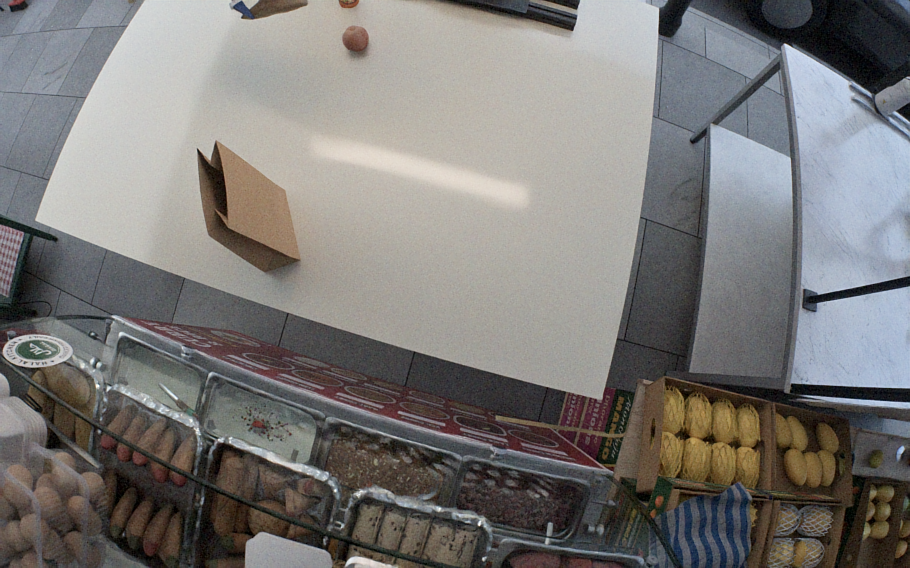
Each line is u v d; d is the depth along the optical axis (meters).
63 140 2.012
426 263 1.044
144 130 1.104
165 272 1.885
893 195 1.092
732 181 1.739
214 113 1.110
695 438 0.990
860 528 0.915
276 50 1.143
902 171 1.112
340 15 1.163
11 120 2.054
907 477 1.045
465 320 1.024
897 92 0.997
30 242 1.728
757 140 2.028
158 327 1.088
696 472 0.939
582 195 1.075
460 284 1.037
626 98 1.124
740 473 0.951
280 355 1.458
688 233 1.934
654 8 1.187
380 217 1.061
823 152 1.107
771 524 0.763
